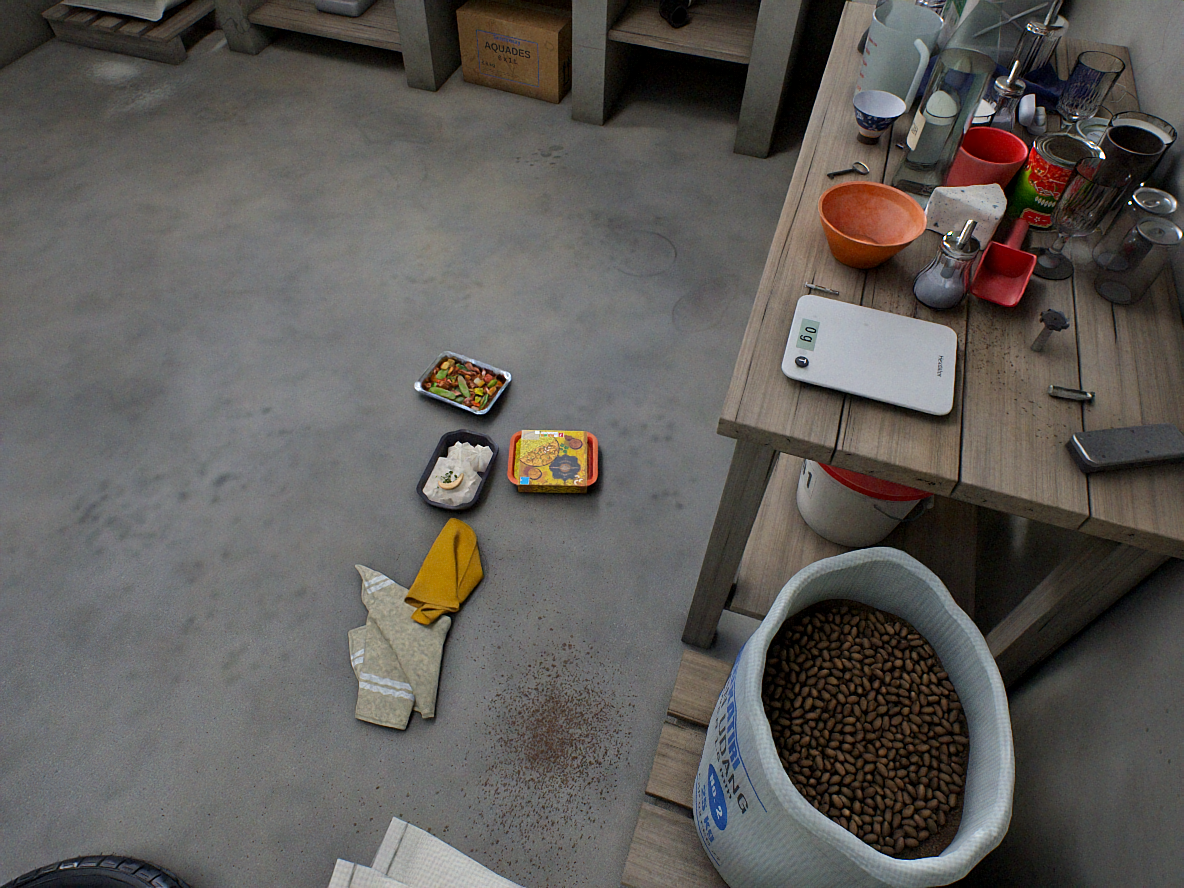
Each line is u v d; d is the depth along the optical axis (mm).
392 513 1785
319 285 2256
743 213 2516
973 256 1055
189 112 2808
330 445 1901
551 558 1723
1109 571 1034
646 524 1783
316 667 1558
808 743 917
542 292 2260
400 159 2658
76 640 1581
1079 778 1070
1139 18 1640
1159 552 923
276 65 3031
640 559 1727
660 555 1734
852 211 1213
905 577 970
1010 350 1080
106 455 1866
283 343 2109
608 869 1350
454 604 1631
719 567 1343
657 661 1583
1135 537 917
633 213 2503
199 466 1853
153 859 1343
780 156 2724
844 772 898
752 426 987
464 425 1949
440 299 2232
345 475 1847
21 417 1931
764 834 930
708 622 1509
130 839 1361
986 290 1127
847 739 918
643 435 1943
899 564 962
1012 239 1183
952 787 891
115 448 1880
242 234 2390
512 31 2759
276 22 2950
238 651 1575
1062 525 941
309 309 2193
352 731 1483
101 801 1397
